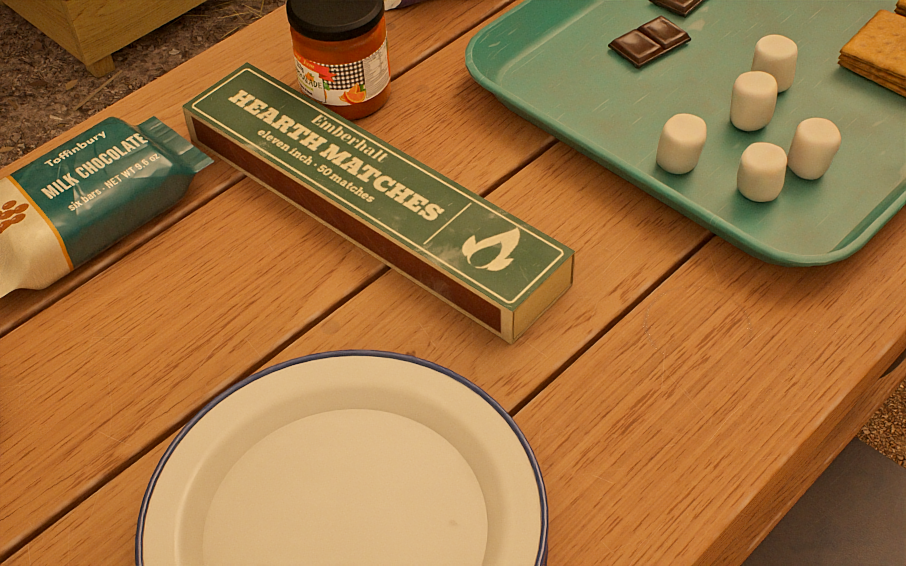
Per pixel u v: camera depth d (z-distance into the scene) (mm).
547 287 663
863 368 645
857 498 1493
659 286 689
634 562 571
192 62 841
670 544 577
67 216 683
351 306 686
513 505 550
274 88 771
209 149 775
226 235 726
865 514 1478
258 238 724
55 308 691
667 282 690
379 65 772
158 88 823
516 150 770
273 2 2274
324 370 605
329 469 580
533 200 739
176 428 639
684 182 743
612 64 823
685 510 590
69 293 699
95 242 698
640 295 689
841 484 1507
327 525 559
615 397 636
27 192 694
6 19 2262
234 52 848
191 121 767
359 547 551
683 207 693
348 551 550
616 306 680
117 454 622
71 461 620
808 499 1494
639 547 577
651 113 787
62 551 585
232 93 769
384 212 693
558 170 757
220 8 2266
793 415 625
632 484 600
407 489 571
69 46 2081
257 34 861
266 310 685
